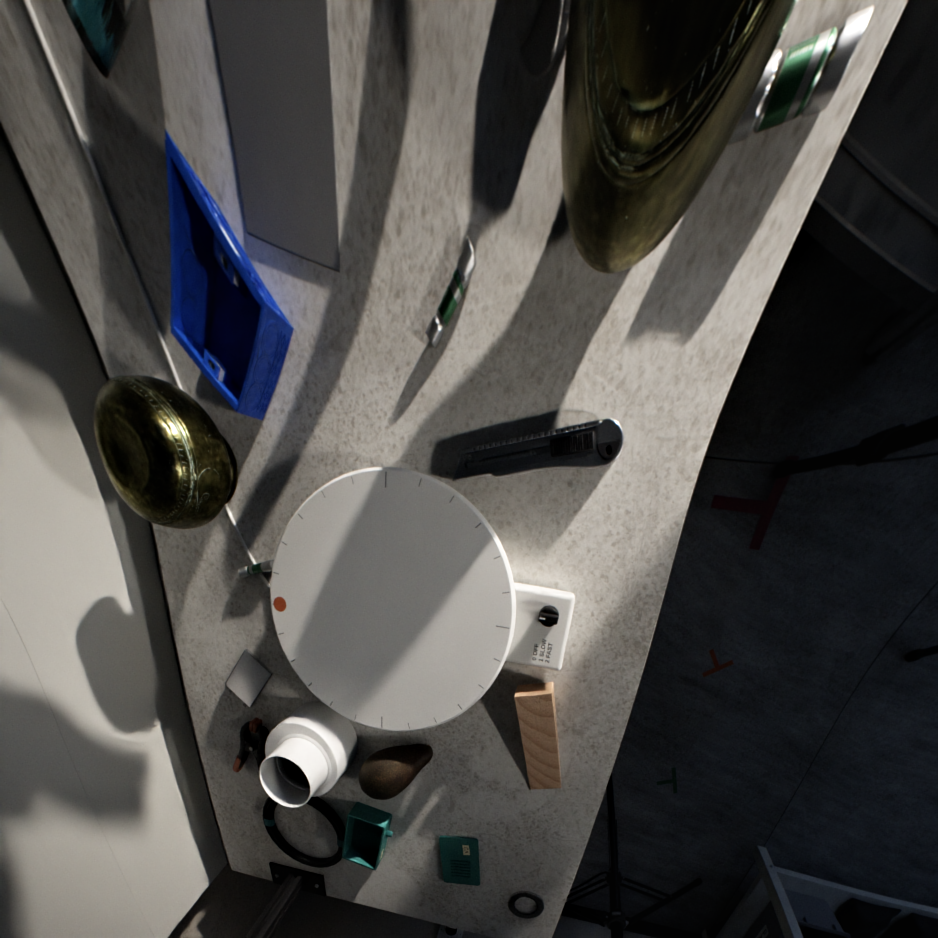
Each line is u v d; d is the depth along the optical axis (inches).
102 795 26.70
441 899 32.85
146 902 33.15
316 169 12.29
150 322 15.16
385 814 28.84
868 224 22.62
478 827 27.94
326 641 20.53
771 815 50.31
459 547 16.46
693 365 12.37
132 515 22.52
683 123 8.89
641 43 8.45
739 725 45.04
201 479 15.30
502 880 30.18
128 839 29.96
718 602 38.04
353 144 11.98
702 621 39.70
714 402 12.70
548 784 24.63
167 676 29.73
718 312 11.78
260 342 13.47
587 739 22.49
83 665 22.65
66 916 25.57
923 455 28.87
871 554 32.08
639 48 8.48
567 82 9.55
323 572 18.36
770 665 39.98
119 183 13.73
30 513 17.82
